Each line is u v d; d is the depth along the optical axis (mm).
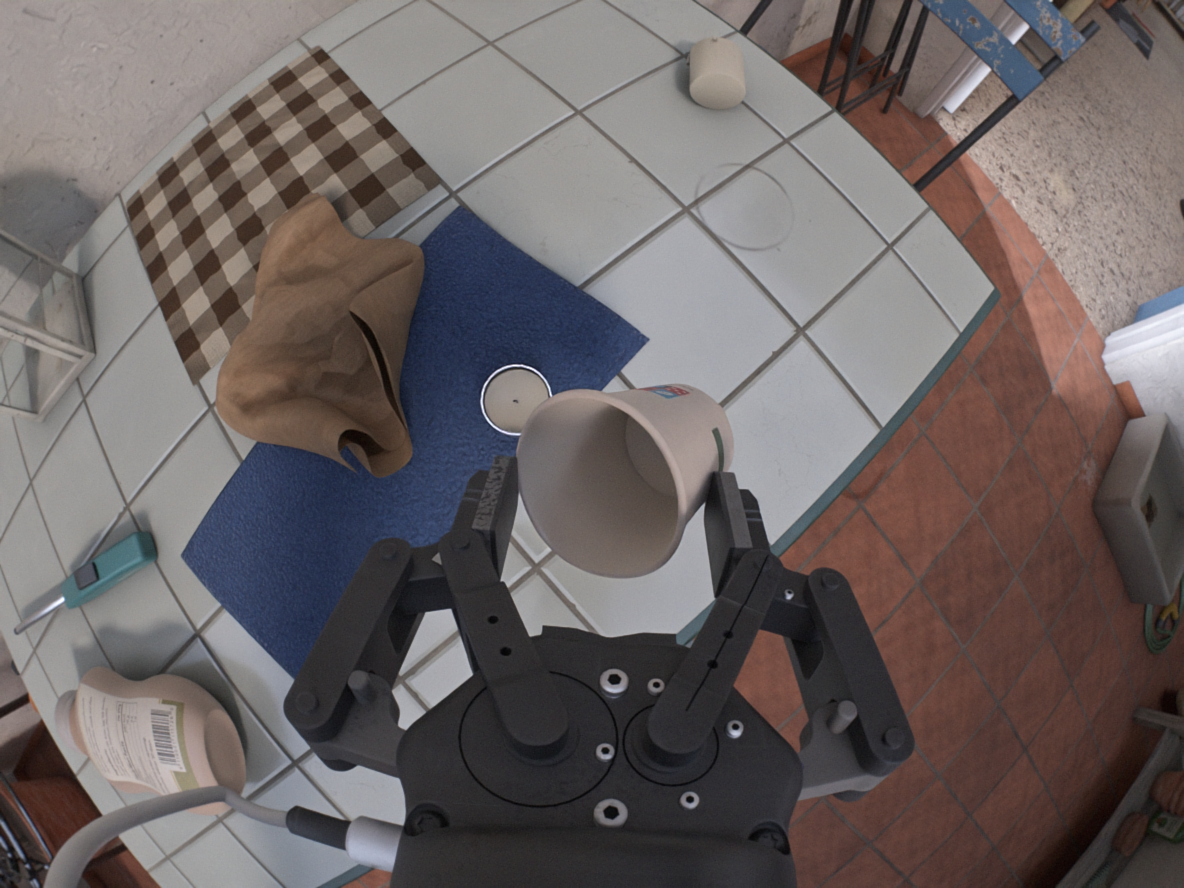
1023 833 957
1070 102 1332
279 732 278
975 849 952
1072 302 1176
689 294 326
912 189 348
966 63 952
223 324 311
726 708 104
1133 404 1103
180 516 293
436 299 317
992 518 1075
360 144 332
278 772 274
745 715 103
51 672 265
